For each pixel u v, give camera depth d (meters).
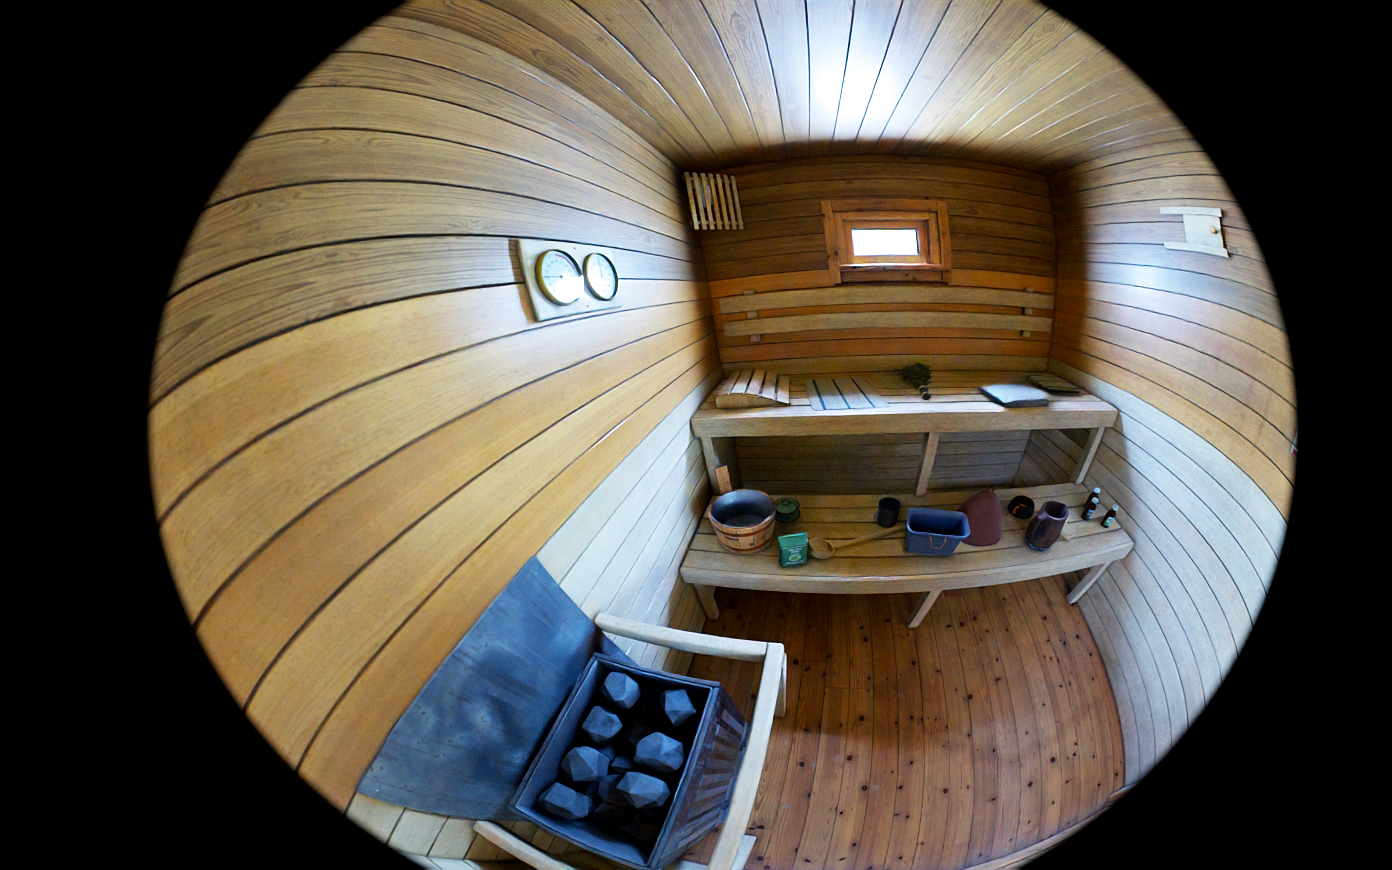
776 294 1.369
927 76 0.341
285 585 0.095
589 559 0.599
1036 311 1.084
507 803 0.171
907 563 0.884
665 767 0.279
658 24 0.225
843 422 1.060
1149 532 0.482
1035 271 0.989
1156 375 0.486
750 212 1.229
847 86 0.474
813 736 0.700
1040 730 0.381
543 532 0.488
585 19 0.165
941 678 0.778
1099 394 0.824
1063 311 0.979
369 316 0.213
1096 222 0.556
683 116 0.650
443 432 0.325
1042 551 0.734
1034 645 0.726
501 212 0.364
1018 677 0.636
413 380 0.281
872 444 1.689
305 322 0.139
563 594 0.499
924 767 0.465
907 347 1.381
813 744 0.670
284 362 0.123
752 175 1.129
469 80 0.175
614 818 0.197
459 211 0.292
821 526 1.132
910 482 1.749
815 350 1.505
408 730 0.138
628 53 0.310
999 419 0.902
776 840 0.320
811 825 0.361
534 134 0.364
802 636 1.124
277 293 0.096
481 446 0.384
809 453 1.809
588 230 0.589
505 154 0.328
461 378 0.351
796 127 0.761
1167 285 0.329
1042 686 0.544
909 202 1.030
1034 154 0.562
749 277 1.394
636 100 0.520
